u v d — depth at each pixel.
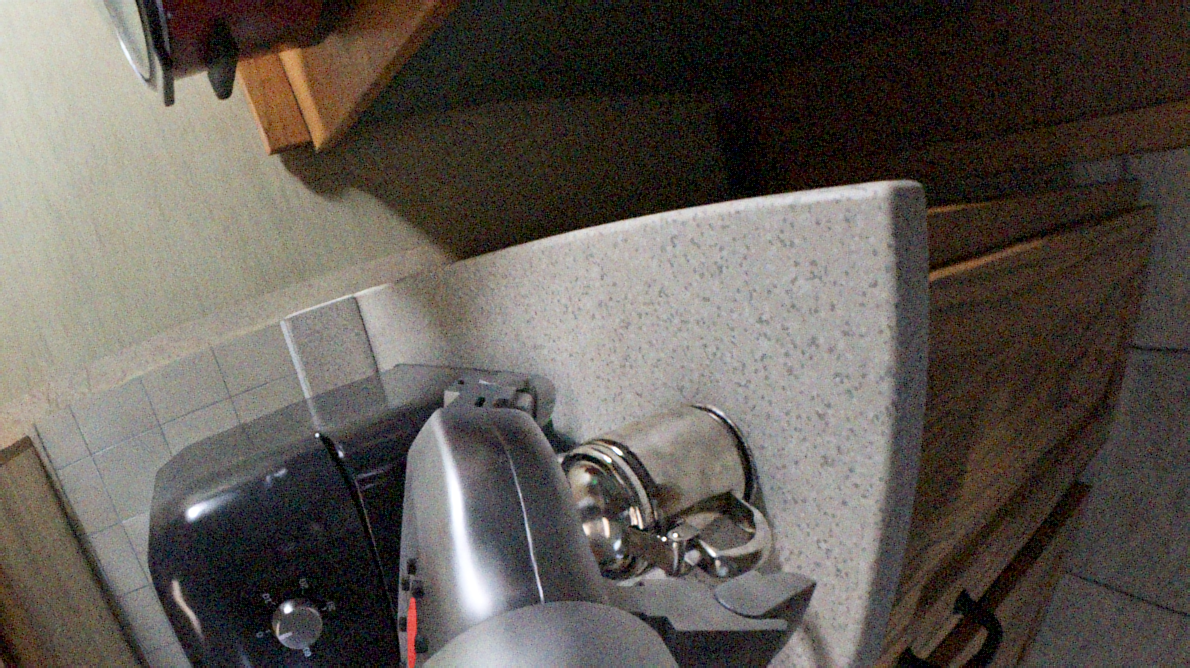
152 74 0.355
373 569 0.346
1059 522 0.224
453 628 0.100
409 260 0.655
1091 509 0.250
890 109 0.326
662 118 0.579
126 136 0.555
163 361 0.673
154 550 0.361
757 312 0.162
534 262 0.301
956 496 0.161
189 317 0.656
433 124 0.581
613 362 0.272
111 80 0.522
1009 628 0.262
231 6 0.295
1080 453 0.183
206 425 0.703
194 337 0.666
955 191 0.300
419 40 0.310
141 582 0.774
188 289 0.642
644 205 0.639
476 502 0.107
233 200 0.604
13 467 0.592
